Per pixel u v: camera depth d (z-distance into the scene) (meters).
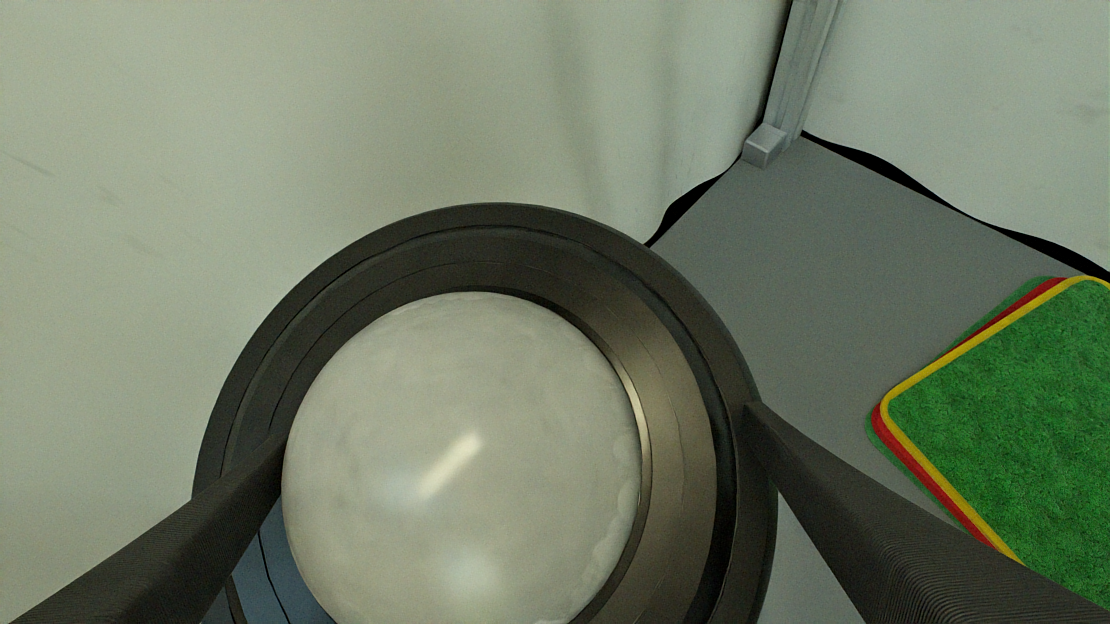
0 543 0.192
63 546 0.213
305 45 0.159
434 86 0.207
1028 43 0.315
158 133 0.150
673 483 0.098
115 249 0.161
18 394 0.161
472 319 0.087
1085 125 0.317
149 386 0.192
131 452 0.204
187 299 0.189
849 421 0.367
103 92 0.136
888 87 0.405
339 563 0.073
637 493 0.093
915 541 0.060
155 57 0.138
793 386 0.385
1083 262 1.089
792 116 0.444
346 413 0.077
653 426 0.102
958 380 0.359
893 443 0.353
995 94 0.348
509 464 0.073
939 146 0.406
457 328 0.085
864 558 0.064
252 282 0.204
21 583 0.206
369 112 0.188
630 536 0.095
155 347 0.188
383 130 0.197
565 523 0.075
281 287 0.215
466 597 0.071
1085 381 0.344
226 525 0.075
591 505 0.079
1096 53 0.290
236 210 0.181
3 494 0.183
